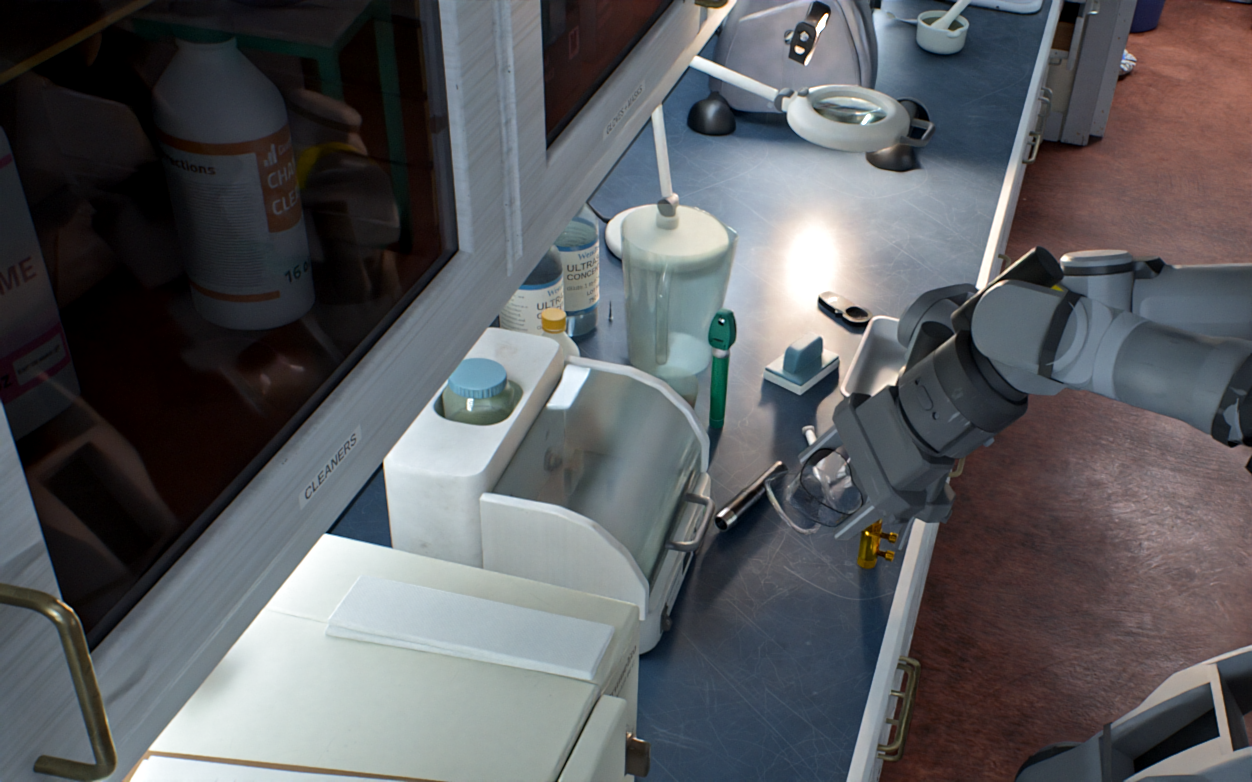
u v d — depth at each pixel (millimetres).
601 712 1001
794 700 1461
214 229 918
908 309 1451
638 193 2276
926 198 2361
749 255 2160
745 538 1650
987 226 2305
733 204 2280
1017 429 3355
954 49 2832
